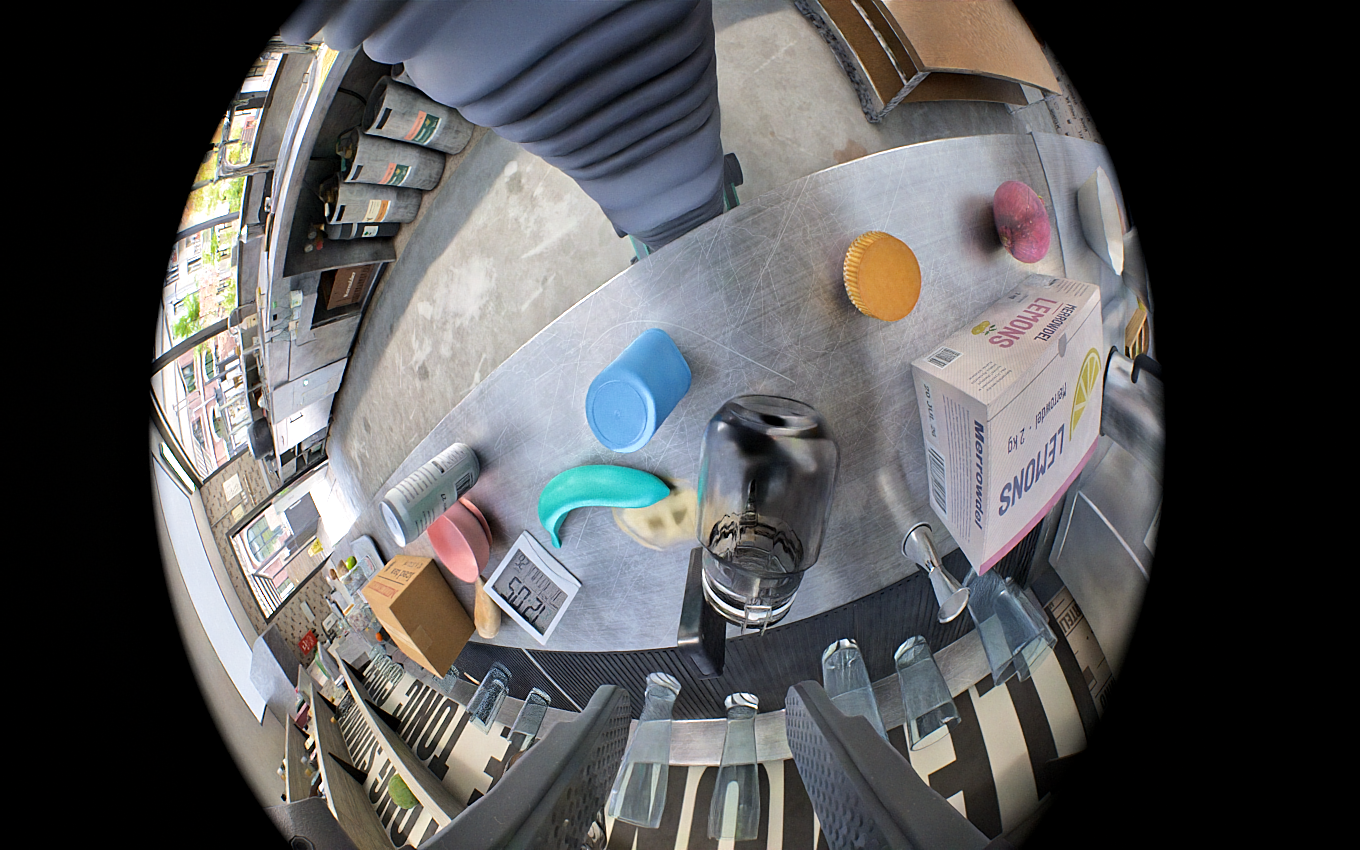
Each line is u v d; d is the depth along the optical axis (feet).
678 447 0.966
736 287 0.770
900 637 1.036
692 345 0.850
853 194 0.598
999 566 0.784
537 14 0.334
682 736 1.554
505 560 1.174
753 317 0.786
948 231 0.530
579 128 0.811
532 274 3.841
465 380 4.722
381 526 1.848
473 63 0.389
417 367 4.943
